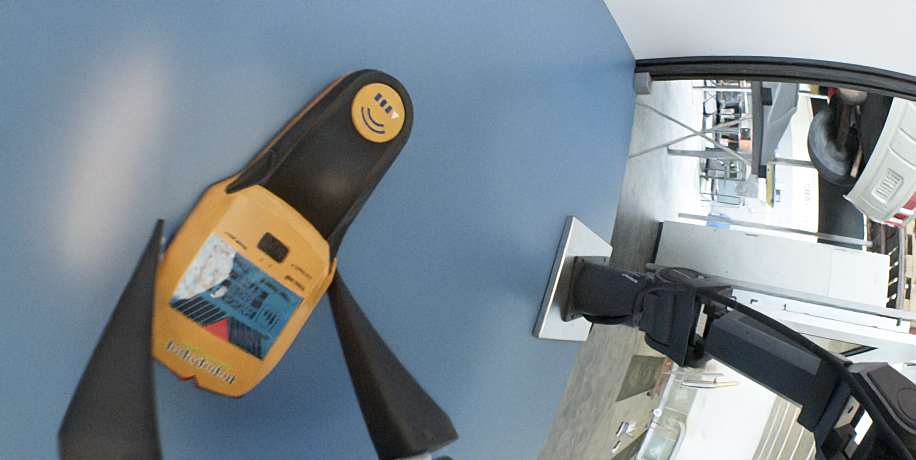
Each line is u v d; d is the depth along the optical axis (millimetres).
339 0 179
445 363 286
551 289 377
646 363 4274
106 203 109
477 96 271
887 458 53
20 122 62
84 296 101
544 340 400
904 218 931
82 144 95
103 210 108
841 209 2686
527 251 346
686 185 4559
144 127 118
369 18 195
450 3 237
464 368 304
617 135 478
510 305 339
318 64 179
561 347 436
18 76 54
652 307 338
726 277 2792
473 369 314
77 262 98
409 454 124
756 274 2584
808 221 5526
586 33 388
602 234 475
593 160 427
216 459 153
